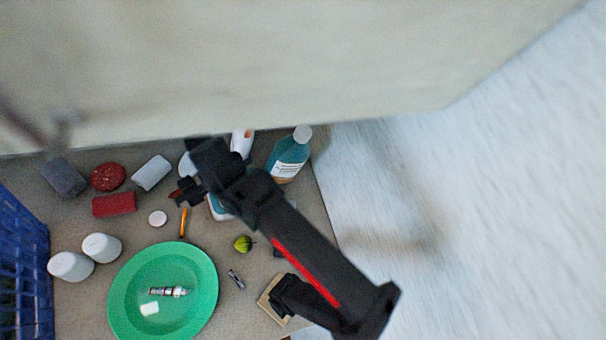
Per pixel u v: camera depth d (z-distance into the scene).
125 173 0.725
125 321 0.589
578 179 0.313
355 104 0.317
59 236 0.633
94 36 0.151
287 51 0.204
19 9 0.129
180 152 0.806
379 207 0.644
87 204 0.677
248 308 0.698
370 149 0.641
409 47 0.245
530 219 0.363
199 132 0.271
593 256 0.312
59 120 0.190
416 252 0.559
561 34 0.307
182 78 0.198
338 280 0.351
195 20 0.159
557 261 0.343
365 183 0.679
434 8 0.210
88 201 0.680
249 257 0.749
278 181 0.819
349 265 0.364
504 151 0.379
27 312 0.562
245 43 0.185
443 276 0.506
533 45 0.332
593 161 0.300
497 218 0.402
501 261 0.406
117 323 0.579
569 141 0.315
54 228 0.636
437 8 0.211
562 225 0.333
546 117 0.331
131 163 0.749
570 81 0.307
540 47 0.326
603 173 0.294
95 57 0.163
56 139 0.165
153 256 0.654
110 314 0.579
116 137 0.238
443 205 0.483
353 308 0.337
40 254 0.606
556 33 0.311
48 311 0.571
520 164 0.364
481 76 0.353
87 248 0.560
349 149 0.719
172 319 0.636
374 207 0.661
